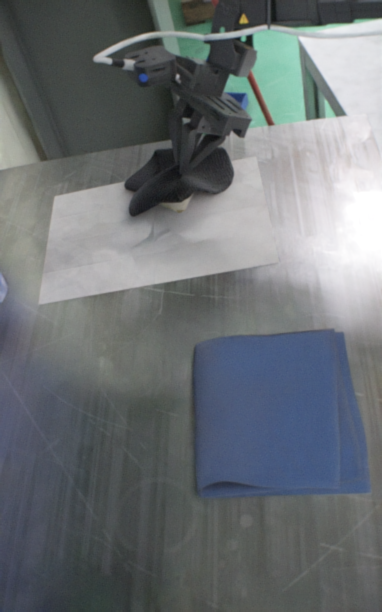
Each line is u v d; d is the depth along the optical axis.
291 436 0.565
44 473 0.600
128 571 0.518
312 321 0.652
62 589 0.518
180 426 0.604
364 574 0.474
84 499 0.573
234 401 0.588
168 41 1.669
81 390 0.657
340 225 0.734
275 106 2.368
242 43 0.689
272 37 2.755
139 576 0.513
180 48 2.859
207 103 0.678
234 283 0.710
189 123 0.724
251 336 0.644
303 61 1.241
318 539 0.502
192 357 0.655
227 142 0.890
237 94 2.408
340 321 0.644
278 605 0.473
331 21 0.599
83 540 0.546
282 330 0.653
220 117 0.679
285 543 0.506
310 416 0.574
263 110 1.873
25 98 1.734
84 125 1.948
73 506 0.570
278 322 0.661
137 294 0.731
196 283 0.722
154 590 0.503
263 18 0.632
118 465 0.590
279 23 0.626
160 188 0.769
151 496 0.562
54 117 1.926
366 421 0.564
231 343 0.634
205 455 0.559
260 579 0.491
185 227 0.788
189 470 0.571
